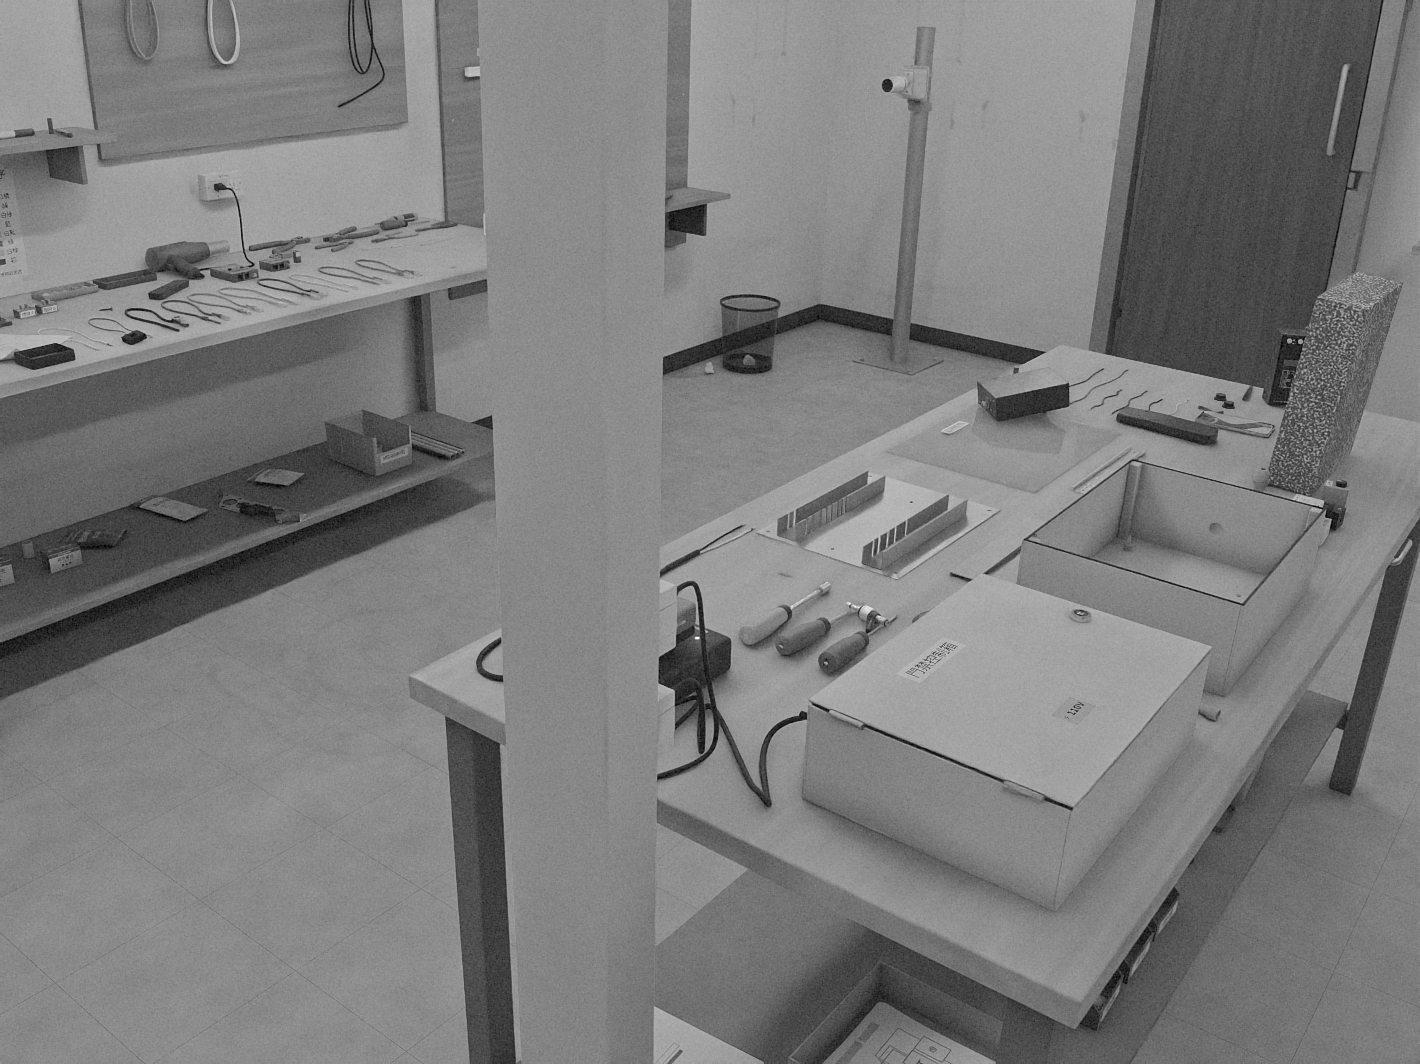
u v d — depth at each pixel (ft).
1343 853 9.054
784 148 19.402
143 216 11.736
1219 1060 7.311
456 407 15.517
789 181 19.734
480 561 12.920
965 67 18.610
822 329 20.908
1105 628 5.132
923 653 4.908
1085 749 4.347
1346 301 7.166
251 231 12.675
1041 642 5.013
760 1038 6.545
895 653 4.904
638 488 3.922
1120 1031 6.634
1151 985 6.940
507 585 4.199
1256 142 16.019
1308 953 8.124
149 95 11.388
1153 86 17.114
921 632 5.059
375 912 8.263
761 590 6.265
